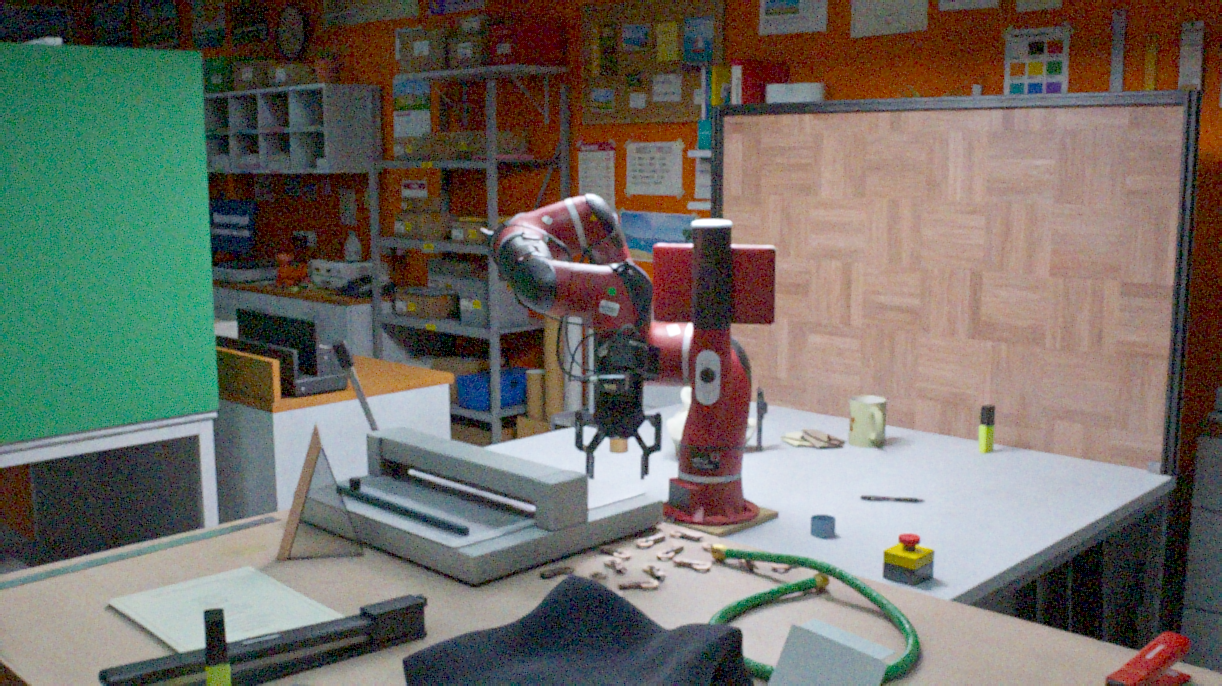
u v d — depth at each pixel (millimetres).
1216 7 3349
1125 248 2888
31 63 2741
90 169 2865
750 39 4508
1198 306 3481
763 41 4468
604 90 5053
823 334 3534
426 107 5912
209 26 7346
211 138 6871
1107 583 3170
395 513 1887
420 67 5471
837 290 3483
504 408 5271
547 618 1447
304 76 6267
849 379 3489
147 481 3751
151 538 3780
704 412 2463
